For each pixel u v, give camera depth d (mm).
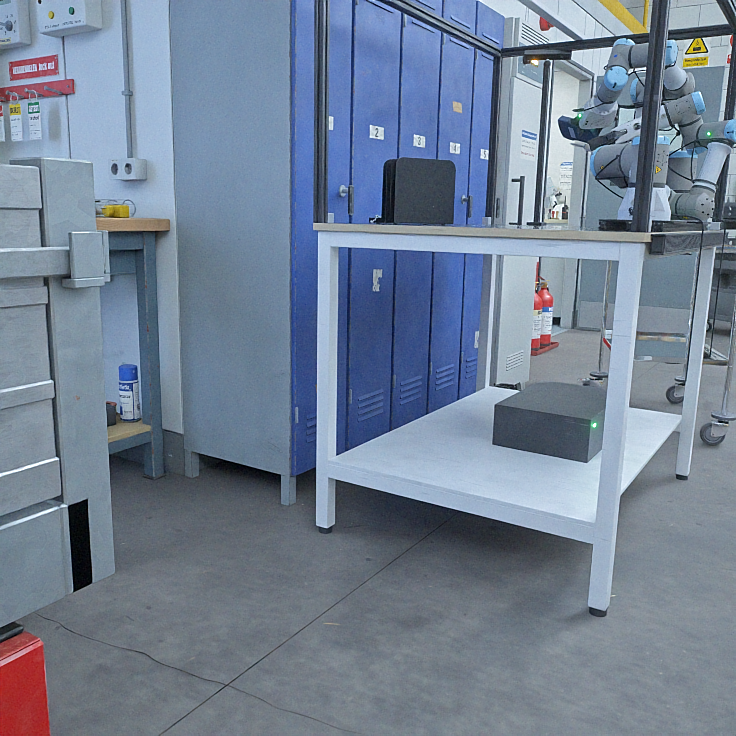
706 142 2013
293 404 2275
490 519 2282
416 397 2947
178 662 1523
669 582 1907
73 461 655
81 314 642
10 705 609
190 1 2234
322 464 2112
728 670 1537
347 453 2157
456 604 1776
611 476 1661
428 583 1874
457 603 1780
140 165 2428
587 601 1803
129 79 2428
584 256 1614
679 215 1846
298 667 1515
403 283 2745
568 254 1632
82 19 2403
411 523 2239
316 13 1869
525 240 1680
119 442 2411
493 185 2894
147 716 1358
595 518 1726
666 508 2401
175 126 2351
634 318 1588
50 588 651
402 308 2763
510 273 3517
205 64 2242
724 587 1888
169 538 2100
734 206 5879
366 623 1684
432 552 2048
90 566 686
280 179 2158
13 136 2734
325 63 1900
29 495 622
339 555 2018
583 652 1590
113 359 2707
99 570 695
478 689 1457
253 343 2320
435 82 2756
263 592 1812
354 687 1455
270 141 2155
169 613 1708
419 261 2829
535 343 5088
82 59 2536
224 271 2337
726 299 6092
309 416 2338
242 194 2246
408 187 2005
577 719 1376
